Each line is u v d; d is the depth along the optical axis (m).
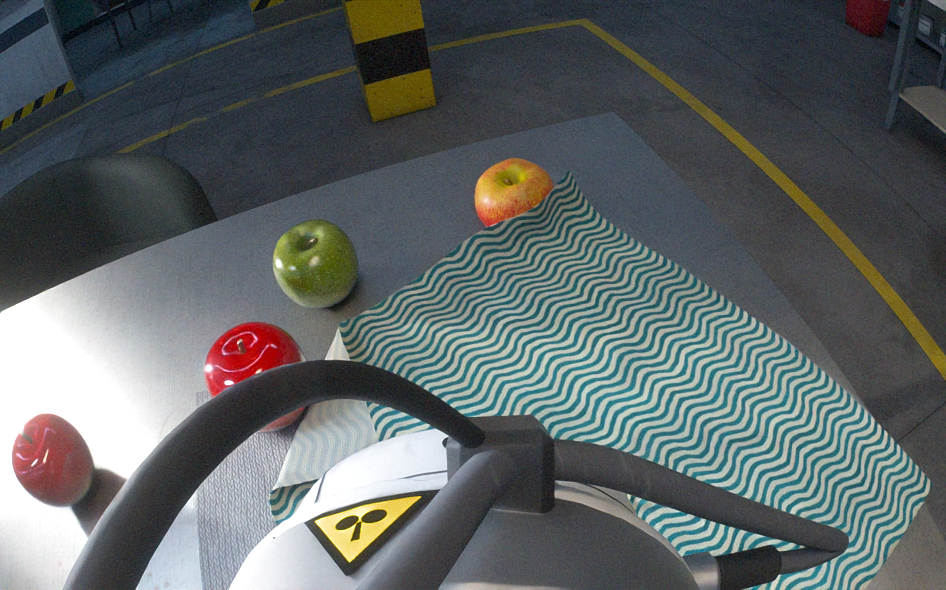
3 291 1.210
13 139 3.579
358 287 0.546
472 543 0.055
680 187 0.595
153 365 0.509
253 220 0.641
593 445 0.069
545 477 0.062
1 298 1.202
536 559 0.052
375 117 2.488
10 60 3.119
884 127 2.182
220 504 0.401
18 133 3.569
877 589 0.286
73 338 0.550
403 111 2.509
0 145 3.547
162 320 0.549
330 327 0.516
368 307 0.527
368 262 0.567
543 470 0.062
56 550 0.374
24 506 0.404
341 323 0.490
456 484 0.053
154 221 1.394
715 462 0.382
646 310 0.482
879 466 0.348
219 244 0.620
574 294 0.502
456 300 0.517
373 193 0.644
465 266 0.541
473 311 0.503
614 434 0.407
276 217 0.638
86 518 0.397
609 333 0.469
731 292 0.489
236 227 0.637
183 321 0.544
